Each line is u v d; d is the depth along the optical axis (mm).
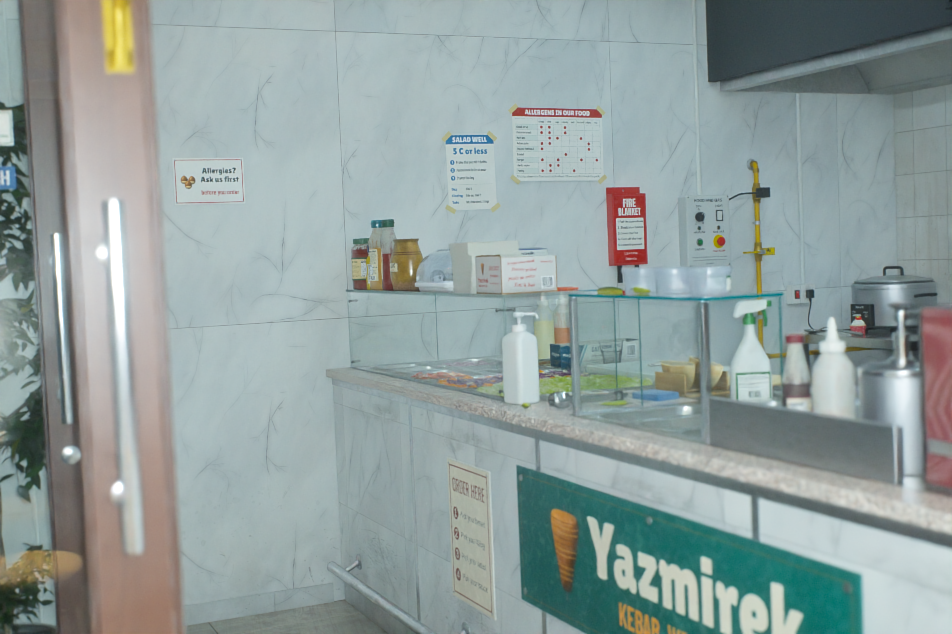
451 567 3722
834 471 2218
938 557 1905
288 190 4611
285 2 4582
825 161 5649
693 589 2502
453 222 4893
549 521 3072
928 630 1934
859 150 5729
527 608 3256
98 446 1511
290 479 4652
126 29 1505
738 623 2368
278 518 4638
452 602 3732
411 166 4811
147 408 1532
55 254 2702
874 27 4425
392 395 4095
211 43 4475
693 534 2490
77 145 1489
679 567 2545
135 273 1521
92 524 1522
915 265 5739
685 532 2516
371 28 4724
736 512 2379
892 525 1989
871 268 5782
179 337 4463
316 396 4683
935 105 5567
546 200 5062
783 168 5552
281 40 4581
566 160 5090
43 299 2758
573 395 3093
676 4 5289
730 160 5432
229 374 4543
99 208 1501
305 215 4642
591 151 5138
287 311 4625
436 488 3794
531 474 3148
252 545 4600
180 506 4484
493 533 3426
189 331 4477
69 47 1481
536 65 5022
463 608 3656
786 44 4873
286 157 4604
